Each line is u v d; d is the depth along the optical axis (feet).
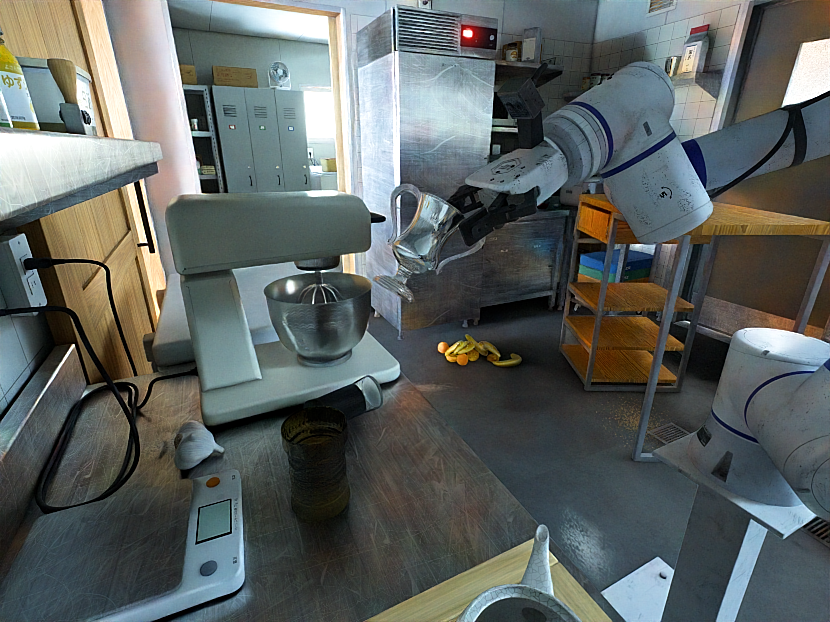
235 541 1.572
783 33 8.165
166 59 7.819
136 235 5.363
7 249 2.125
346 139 9.679
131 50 7.584
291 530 1.709
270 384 2.535
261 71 16.100
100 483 1.955
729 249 9.488
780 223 4.833
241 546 1.559
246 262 2.300
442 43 7.631
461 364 8.420
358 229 2.525
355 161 9.813
